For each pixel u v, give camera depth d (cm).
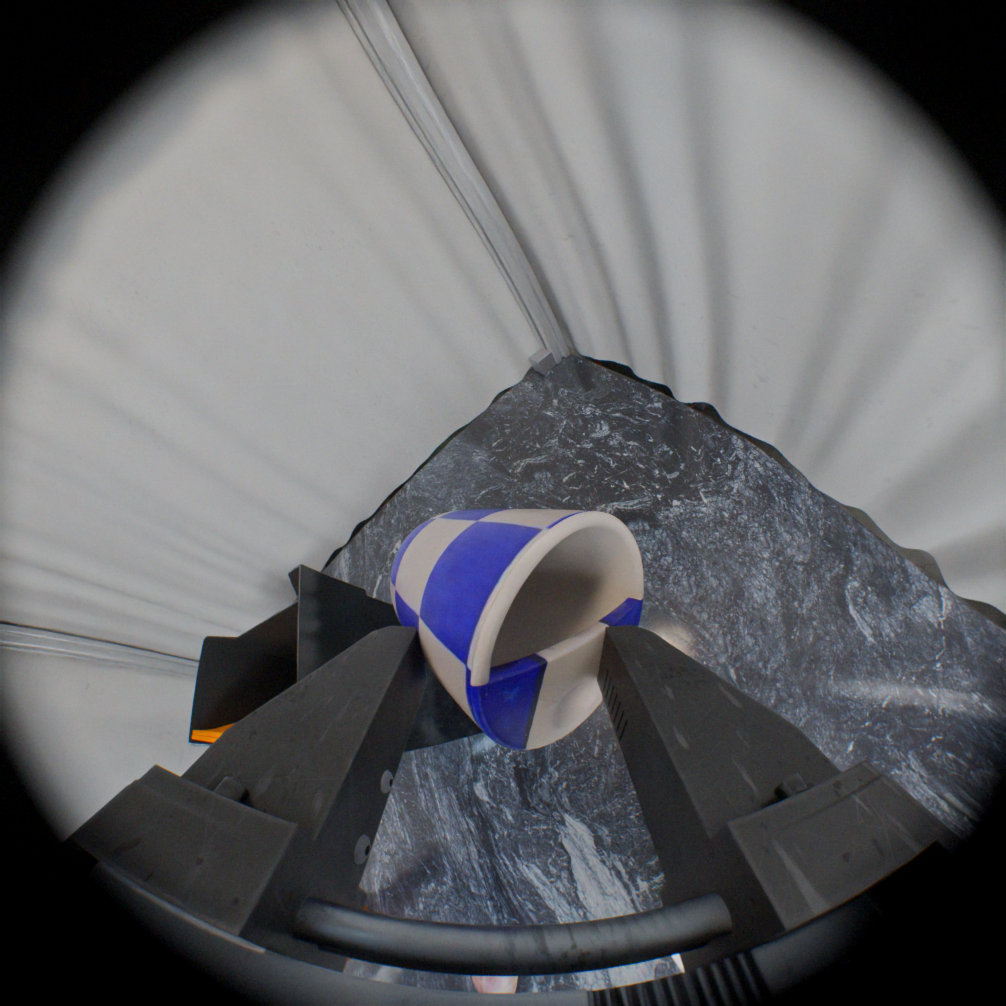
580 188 23.0
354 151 21.6
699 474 35.4
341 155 21.5
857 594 18.9
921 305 7.7
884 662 14.5
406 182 28.2
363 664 7.1
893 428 13.7
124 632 35.3
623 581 11.6
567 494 43.4
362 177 24.8
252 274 25.8
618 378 50.1
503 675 6.7
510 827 22.9
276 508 48.8
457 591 7.7
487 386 60.8
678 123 11.2
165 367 24.2
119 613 33.0
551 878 17.8
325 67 13.3
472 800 26.4
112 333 17.4
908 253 6.9
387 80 16.1
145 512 30.9
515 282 44.7
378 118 20.1
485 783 27.3
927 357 8.9
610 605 12.2
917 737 10.1
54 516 19.8
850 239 9.2
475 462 55.6
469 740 31.3
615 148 16.4
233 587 50.7
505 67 13.3
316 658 16.3
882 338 11.0
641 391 46.4
